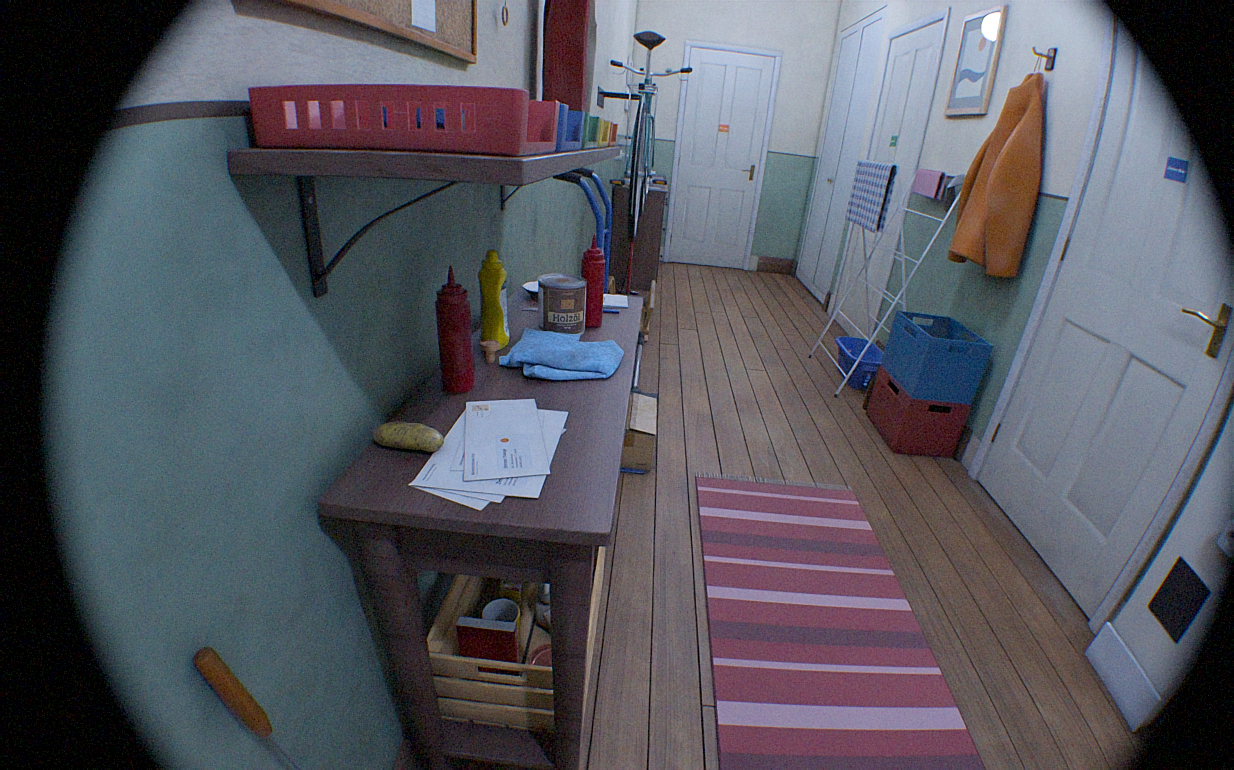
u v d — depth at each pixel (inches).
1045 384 75.76
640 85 89.38
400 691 32.11
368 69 25.01
